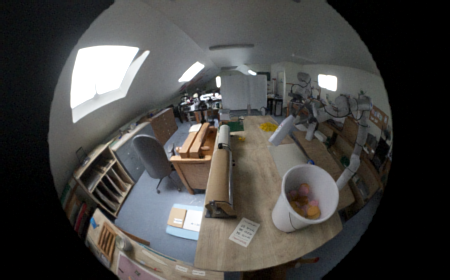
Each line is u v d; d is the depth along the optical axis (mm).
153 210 1197
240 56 3557
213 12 685
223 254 276
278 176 634
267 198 515
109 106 1092
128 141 1602
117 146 1318
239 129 1260
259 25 1006
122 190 1326
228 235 366
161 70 1828
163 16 520
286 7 335
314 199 328
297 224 221
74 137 426
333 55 981
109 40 255
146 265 134
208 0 418
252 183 629
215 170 551
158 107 3867
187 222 979
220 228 404
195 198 1432
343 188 384
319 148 887
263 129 1232
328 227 200
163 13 464
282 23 760
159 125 2720
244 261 230
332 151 1097
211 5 523
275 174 654
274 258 205
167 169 1400
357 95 994
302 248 189
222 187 452
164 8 378
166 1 271
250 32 1337
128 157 1564
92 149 1030
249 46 2064
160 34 822
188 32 1173
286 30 948
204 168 1170
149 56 1103
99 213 291
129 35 437
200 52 2440
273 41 1640
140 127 1991
